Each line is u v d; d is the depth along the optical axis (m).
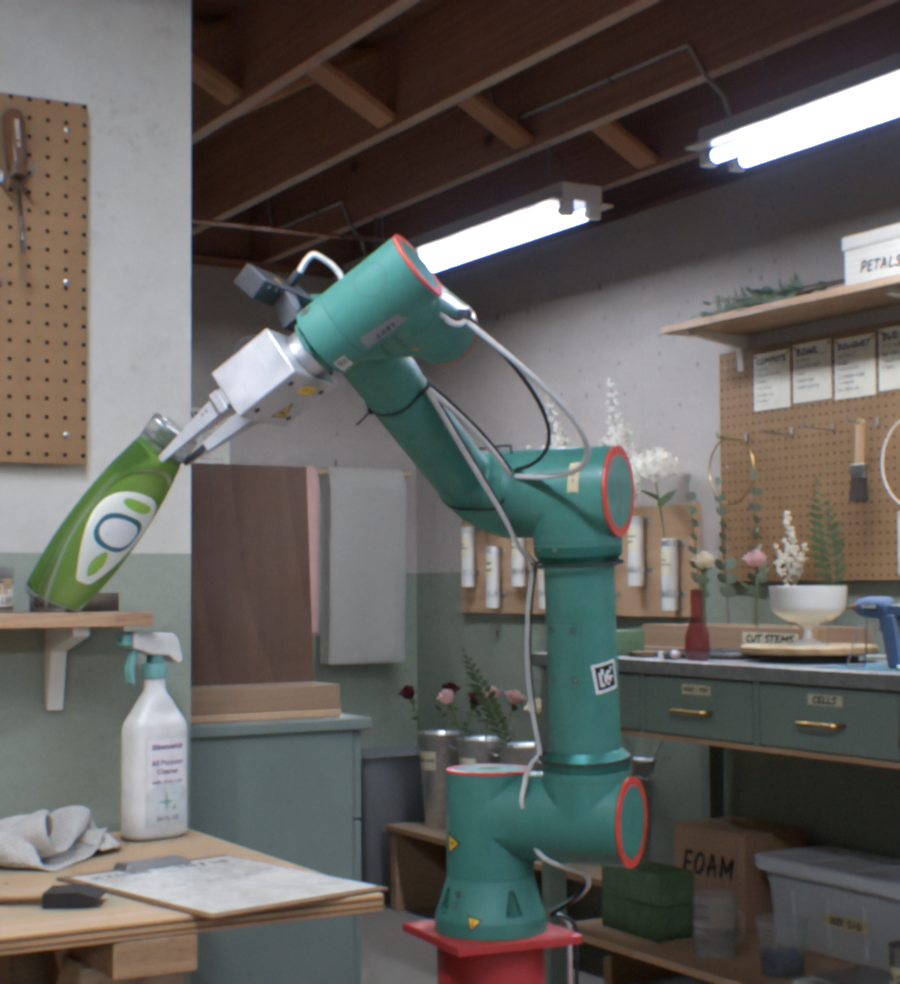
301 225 5.514
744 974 3.617
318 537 5.657
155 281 2.353
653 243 4.819
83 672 2.279
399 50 4.075
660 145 4.495
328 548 5.837
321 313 1.723
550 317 5.280
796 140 3.498
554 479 2.083
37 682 2.246
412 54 4.017
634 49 3.920
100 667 2.292
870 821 4.032
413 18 4.002
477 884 2.148
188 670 2.357
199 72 3.845
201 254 5.794
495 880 2.147
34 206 2.245
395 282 1.699
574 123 4.132
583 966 4.652
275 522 2.795
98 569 1.826
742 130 3.479
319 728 2.634
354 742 2.689
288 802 2.613
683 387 4.688
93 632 2.288
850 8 3.297
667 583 4.633
